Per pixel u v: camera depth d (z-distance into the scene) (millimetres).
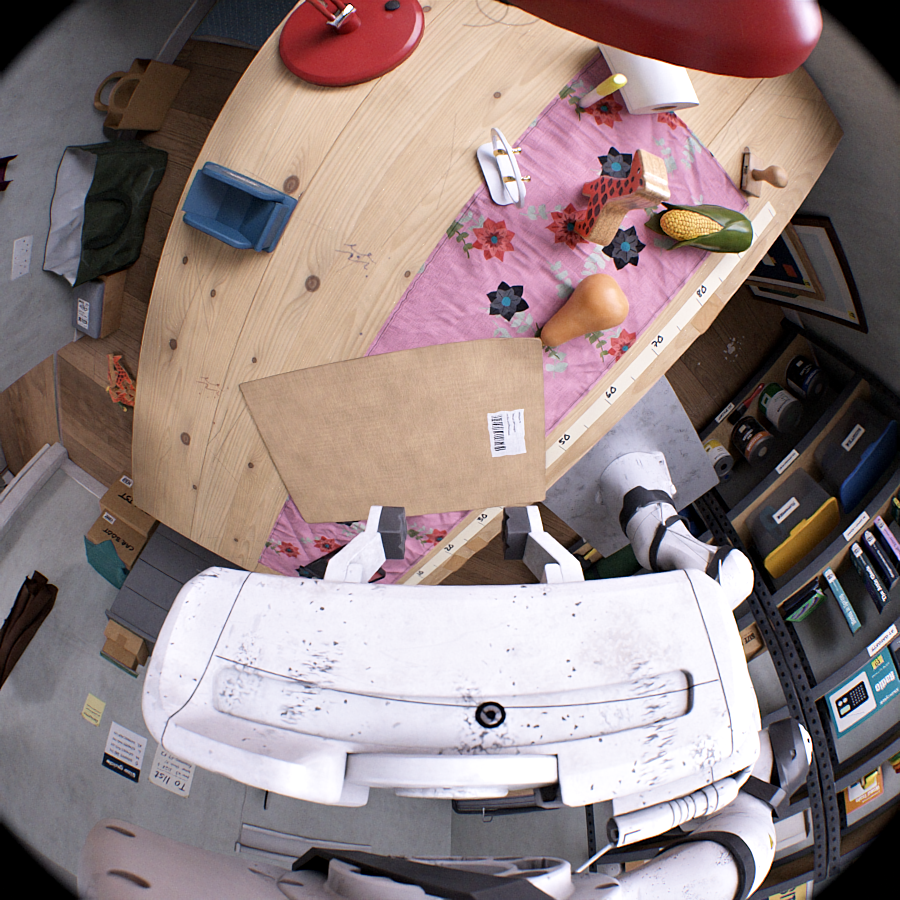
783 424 1045
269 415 526
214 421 538
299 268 406
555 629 101
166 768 950
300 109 286
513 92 278
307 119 295
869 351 595
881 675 315
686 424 693
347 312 442
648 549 587
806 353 1014
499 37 232
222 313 436
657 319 430
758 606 787
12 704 517
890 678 280
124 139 641
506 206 362
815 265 582
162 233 946
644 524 618
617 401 505
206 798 958
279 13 484
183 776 976
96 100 370
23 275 568
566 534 1772
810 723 424
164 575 1388
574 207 356
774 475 929
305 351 472
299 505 631
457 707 85
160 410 526
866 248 348
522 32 224
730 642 87
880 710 302
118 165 574
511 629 102
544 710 83
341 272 412
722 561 453
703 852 103
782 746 181
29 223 470
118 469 1620
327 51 228
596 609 105
